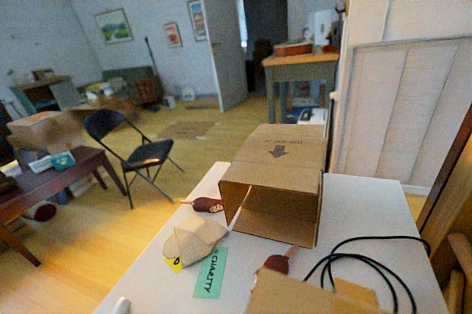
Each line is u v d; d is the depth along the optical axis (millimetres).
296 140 515
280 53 1759
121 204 1795
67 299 1152
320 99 2831
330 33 1805
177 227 518
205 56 3969
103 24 4372
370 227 460
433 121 1195
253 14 5202
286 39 5236
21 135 1770
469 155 371
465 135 383
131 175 2181
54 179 1375
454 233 409
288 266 391
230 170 442
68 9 4366
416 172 1384
